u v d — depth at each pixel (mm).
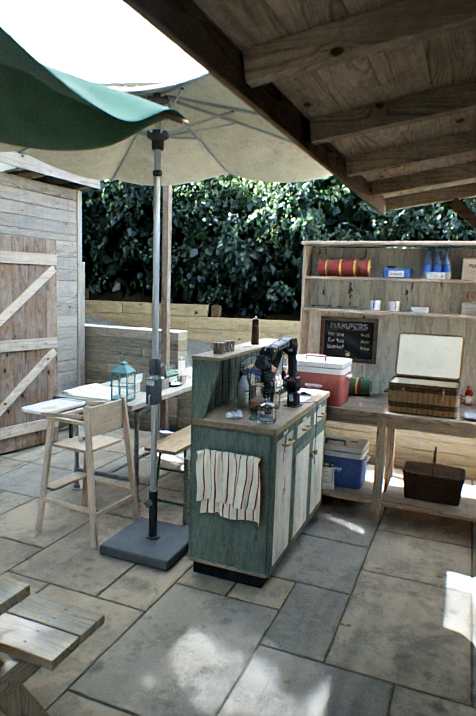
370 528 3842
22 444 5301
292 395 3376
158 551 3283
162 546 3346
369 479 4391
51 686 2271
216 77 1259
